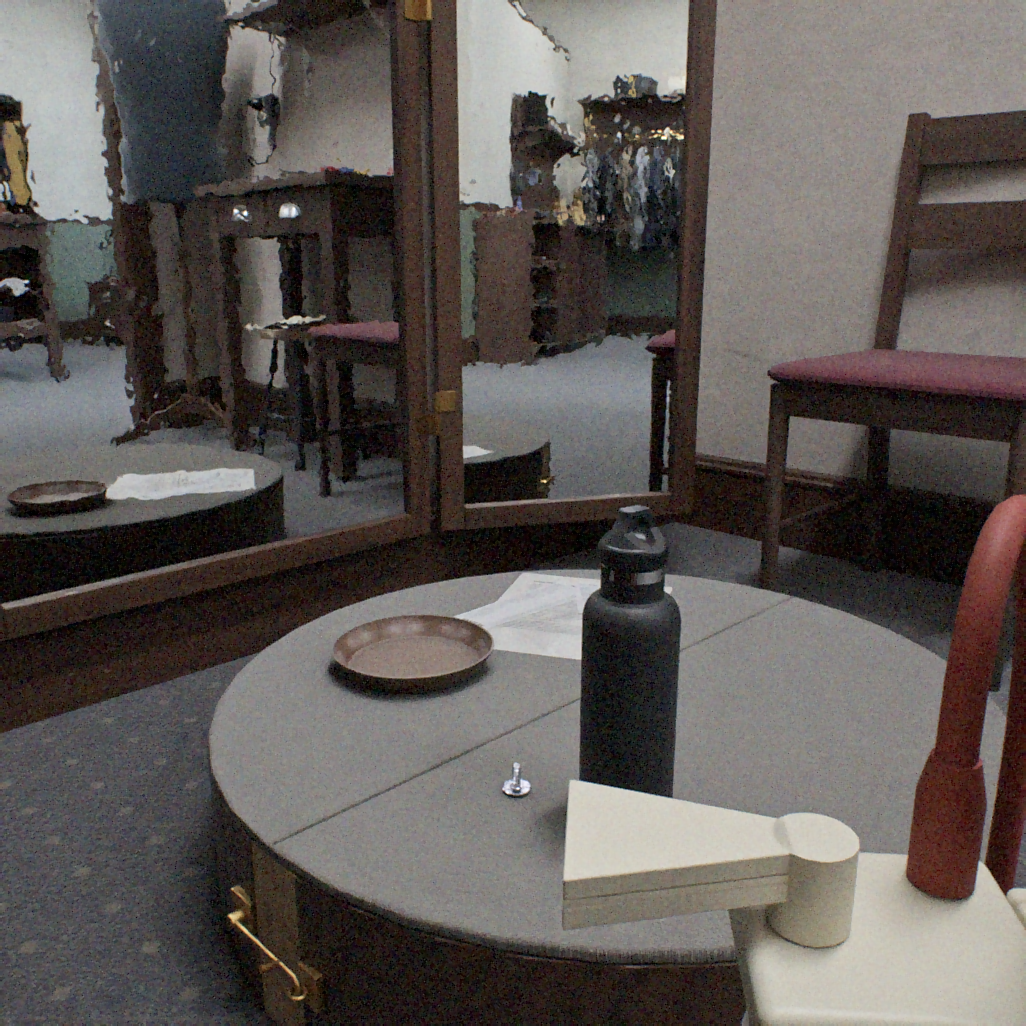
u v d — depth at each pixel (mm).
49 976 838
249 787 806
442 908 654
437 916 646
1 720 1270
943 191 1761
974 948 164
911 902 176
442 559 1793
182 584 1381
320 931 702
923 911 174
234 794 795
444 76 1531
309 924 708
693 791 800
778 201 1997
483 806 778
